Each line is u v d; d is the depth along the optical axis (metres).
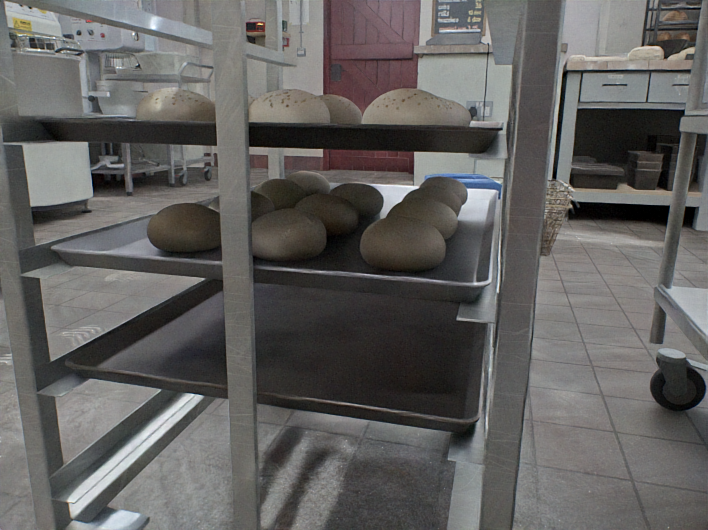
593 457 0.986
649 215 3.516
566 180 3.168
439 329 0.697
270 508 0.846
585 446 1.019
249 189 0.441
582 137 3.678
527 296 0.392
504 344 0.404
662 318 1.129
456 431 0.468
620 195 3.125
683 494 0.892
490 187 1.779
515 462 0.424
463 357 0.616
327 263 0.546
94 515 0.627
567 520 0.830
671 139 3.275
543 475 0.934
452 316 0.743
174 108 0.526
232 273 0.457
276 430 1.056
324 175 5.597
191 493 0.877
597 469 0.952
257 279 0.481
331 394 0.530
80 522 0.588
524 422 1.096
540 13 0.349
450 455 0.441
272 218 0.541
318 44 5.764
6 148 0.479
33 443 0.548
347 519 0.825
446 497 0.876
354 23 5.709
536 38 0.352
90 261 0.518
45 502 0.563
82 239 0.561
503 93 3.135
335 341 0.655
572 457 0.985
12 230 0.494
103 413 1.106
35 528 0.798
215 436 1.033
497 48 0.734
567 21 5.168
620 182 3.481
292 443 1.014
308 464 0.954
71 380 0.555
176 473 0.925
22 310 0.512
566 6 5.142
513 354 0.405
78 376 0.564
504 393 0.413
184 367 0.582
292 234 0.529
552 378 1.284
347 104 0.632
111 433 0.643
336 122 0.622
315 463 0.957
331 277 0.458
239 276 0.456
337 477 0.921
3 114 0.473
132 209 3.455
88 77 4.115
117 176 4.729
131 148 4.698
